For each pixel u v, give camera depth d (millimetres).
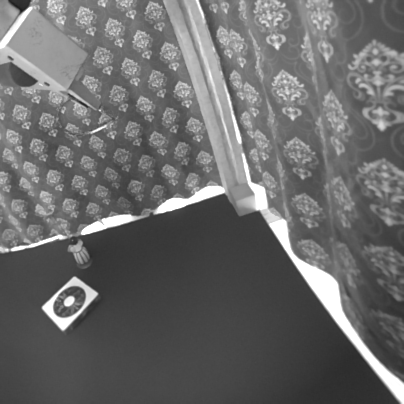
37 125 524
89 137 526
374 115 135
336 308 887
